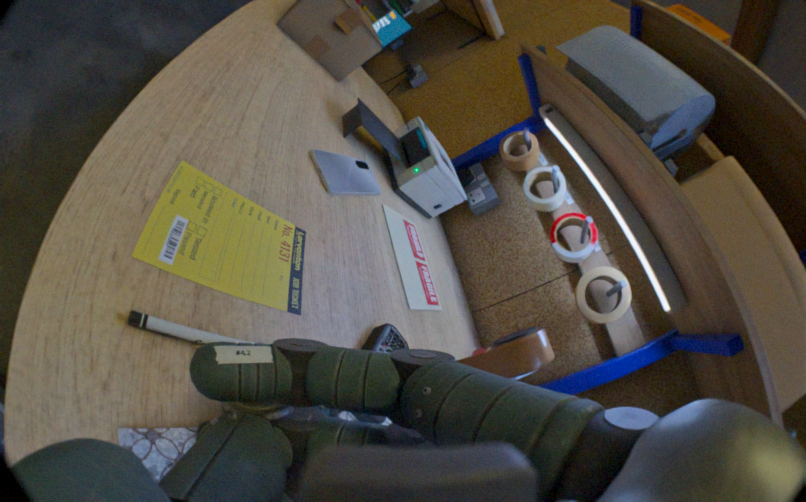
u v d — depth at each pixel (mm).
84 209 88
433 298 490
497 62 932
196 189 175
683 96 272
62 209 74
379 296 348
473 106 914
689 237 252
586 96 375
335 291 279
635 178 352
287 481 83
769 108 182
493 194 706
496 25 916
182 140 174
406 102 1146
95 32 503
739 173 222
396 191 567
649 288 449
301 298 232
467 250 738
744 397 147
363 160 488
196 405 110
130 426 70
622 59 354
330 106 483
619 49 361
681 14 319
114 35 611
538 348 328
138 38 755
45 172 355
